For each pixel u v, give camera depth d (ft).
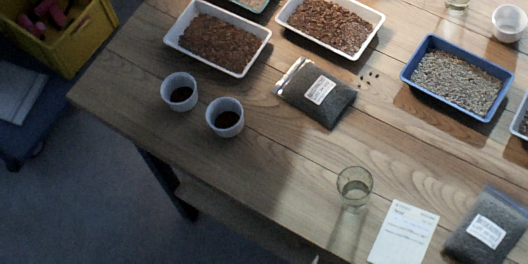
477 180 5.132
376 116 5.464
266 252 7.855
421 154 5.270
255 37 5.875
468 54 5.632
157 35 5.953
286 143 5.357
